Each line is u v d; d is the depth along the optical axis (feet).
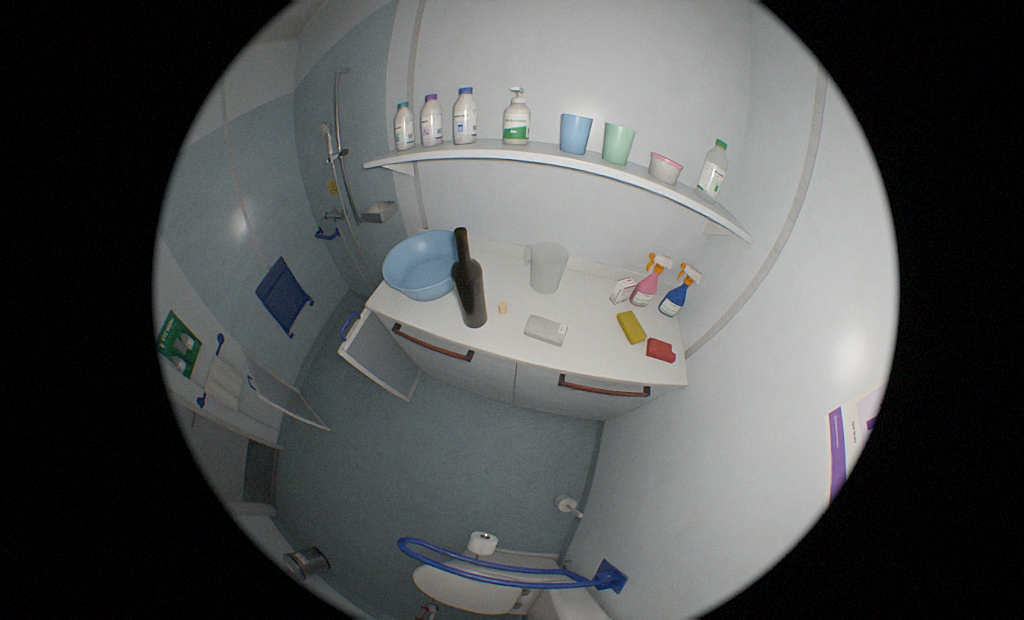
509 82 1.195
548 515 2.190
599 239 2.257
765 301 0.786
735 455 0.493
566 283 2.463
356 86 0.967
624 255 2.309
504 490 2.608
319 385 3.178
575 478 2.820
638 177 1.089
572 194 1.962
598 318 2.147
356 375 3.750
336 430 2.569
